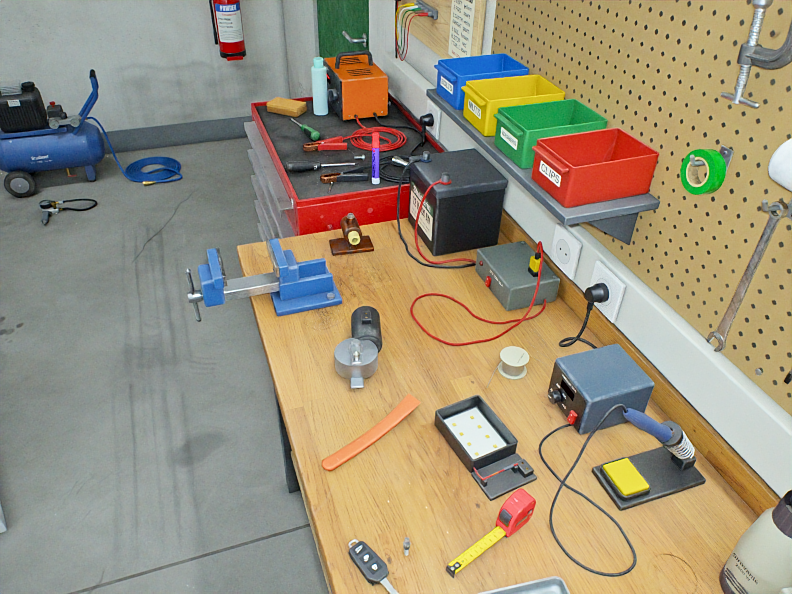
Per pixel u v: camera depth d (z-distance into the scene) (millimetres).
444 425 1068
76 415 2289
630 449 1076
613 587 885
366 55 2092
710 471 1043
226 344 2602
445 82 1341
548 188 1039
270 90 4069
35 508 1988
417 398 1158
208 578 1821
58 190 3584
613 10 1056
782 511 778
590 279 1228
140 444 2192
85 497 2023
